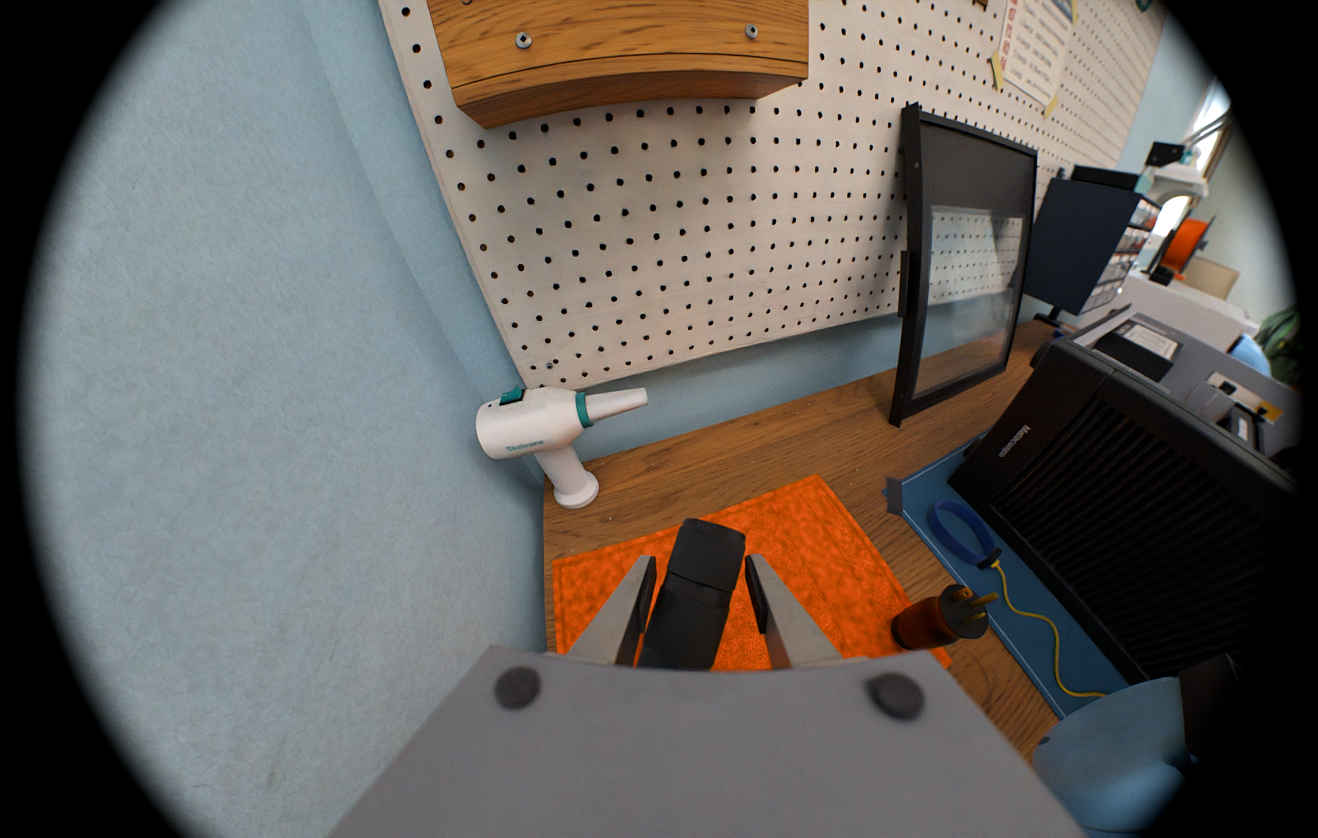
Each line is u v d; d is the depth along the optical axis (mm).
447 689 132
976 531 227
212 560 51
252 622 56
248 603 58
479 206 192
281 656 61
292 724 52
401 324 198
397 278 198
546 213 210
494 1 83
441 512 196
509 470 346
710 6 105
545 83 116
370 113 137
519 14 91
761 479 336
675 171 232
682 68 125
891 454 329
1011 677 133
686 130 195
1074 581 144
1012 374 400
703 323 316
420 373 214
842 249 298
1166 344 154
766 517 294
